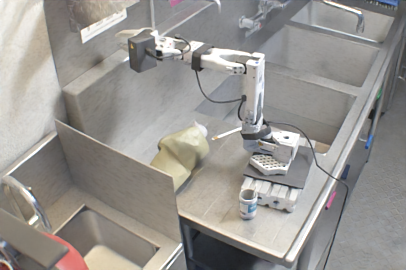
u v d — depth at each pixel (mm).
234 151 1053
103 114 941
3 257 259
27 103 781
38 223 791
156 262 780
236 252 1597
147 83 1069
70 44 851
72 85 868
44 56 794
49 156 846
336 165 999
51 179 866
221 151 1054
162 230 832
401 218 1938
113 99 961
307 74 1364
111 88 943
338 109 1325
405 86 2951
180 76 1205
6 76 713
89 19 791
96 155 809
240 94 1460
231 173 990
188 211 888
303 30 1649
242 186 899
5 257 260
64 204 889
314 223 856
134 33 893
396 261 1720
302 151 986
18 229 242
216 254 1586
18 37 717
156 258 788
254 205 852
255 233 841
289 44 1709
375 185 2139
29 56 756
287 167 918
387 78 1968
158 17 1115
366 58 1574
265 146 927
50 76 824
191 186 952
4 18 672
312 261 1557
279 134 925
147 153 1040
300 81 1345
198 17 1202
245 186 899
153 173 736
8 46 699
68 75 871
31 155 795
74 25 824
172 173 923
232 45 1452
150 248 837
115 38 982
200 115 1175
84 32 876
